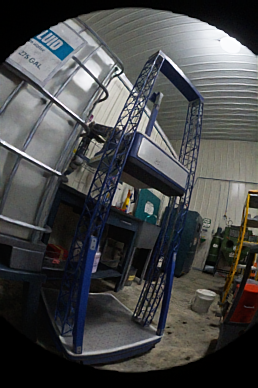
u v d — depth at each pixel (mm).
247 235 4016
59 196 962
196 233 3344
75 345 364
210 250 4264
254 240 1931
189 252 3243
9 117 376
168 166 806
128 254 1673
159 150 766
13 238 424
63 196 998
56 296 786
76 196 1085
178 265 3054
